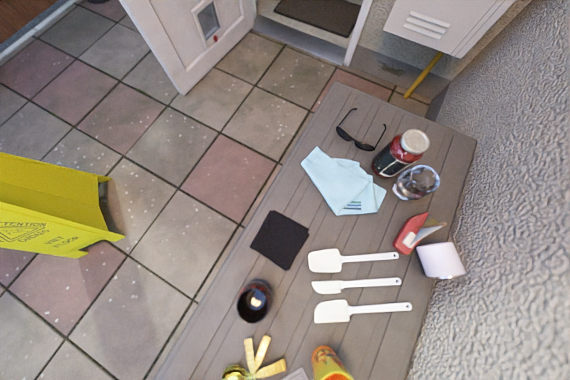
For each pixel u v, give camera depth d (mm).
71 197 942
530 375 308
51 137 1316
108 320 1000
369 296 519
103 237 1037
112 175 1234
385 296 519
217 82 1444
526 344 330
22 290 1042
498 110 686
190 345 489
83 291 1039
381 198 595
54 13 1673
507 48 826
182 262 1080
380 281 523
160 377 473
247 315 476
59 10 1684
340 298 518
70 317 1004
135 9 909
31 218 747
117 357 953
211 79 1453
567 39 563
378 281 523
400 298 517
